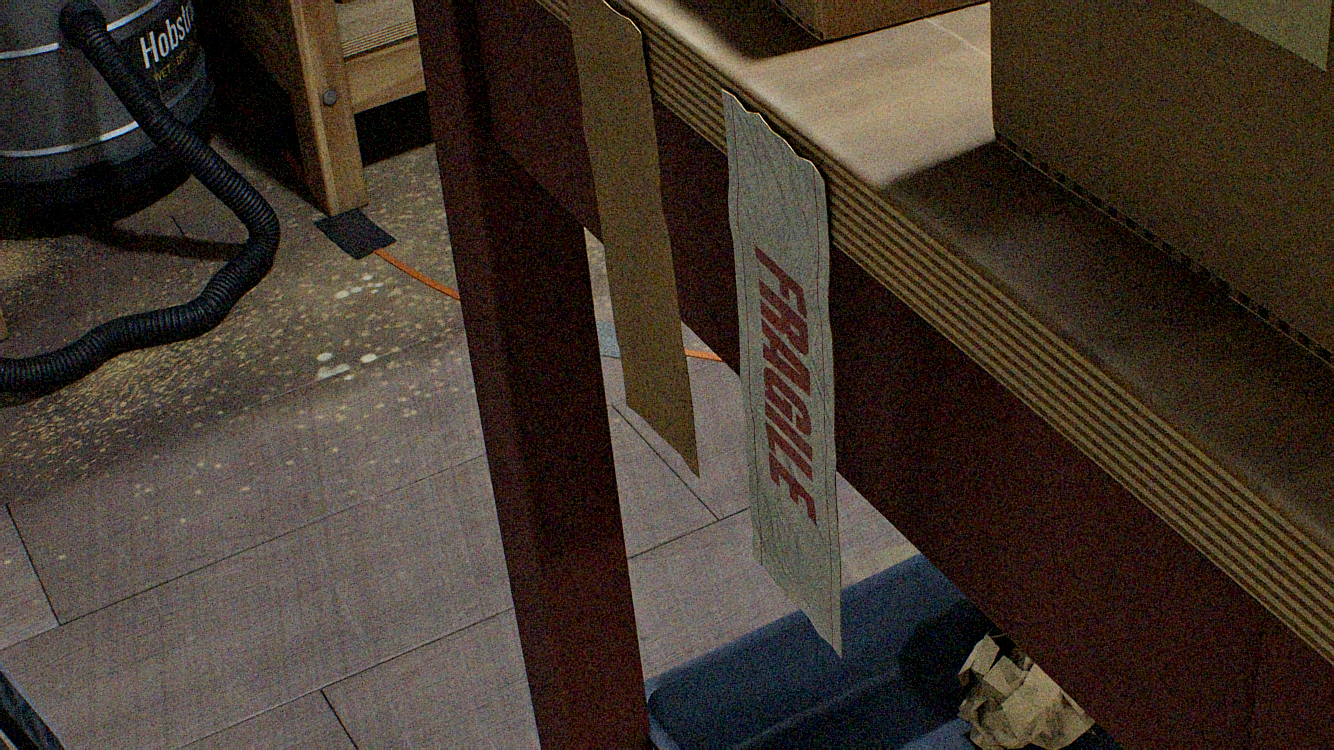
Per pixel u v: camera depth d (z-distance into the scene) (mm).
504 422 921
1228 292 437
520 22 757
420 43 837
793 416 564
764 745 1131
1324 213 400
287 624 1663
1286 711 463
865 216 488
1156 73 428
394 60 2100
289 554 1730
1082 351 428
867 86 516
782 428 573
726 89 529
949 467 589
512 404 906
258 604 1683
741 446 1814
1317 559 381
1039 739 1102
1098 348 426
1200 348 425
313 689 1603
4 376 1882
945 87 514
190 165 1975
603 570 983
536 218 862
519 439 917
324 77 2056
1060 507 542
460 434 1847
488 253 859
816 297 523
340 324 1992
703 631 1636
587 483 950
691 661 1095
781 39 538
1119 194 456
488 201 845
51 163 2078
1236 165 418
